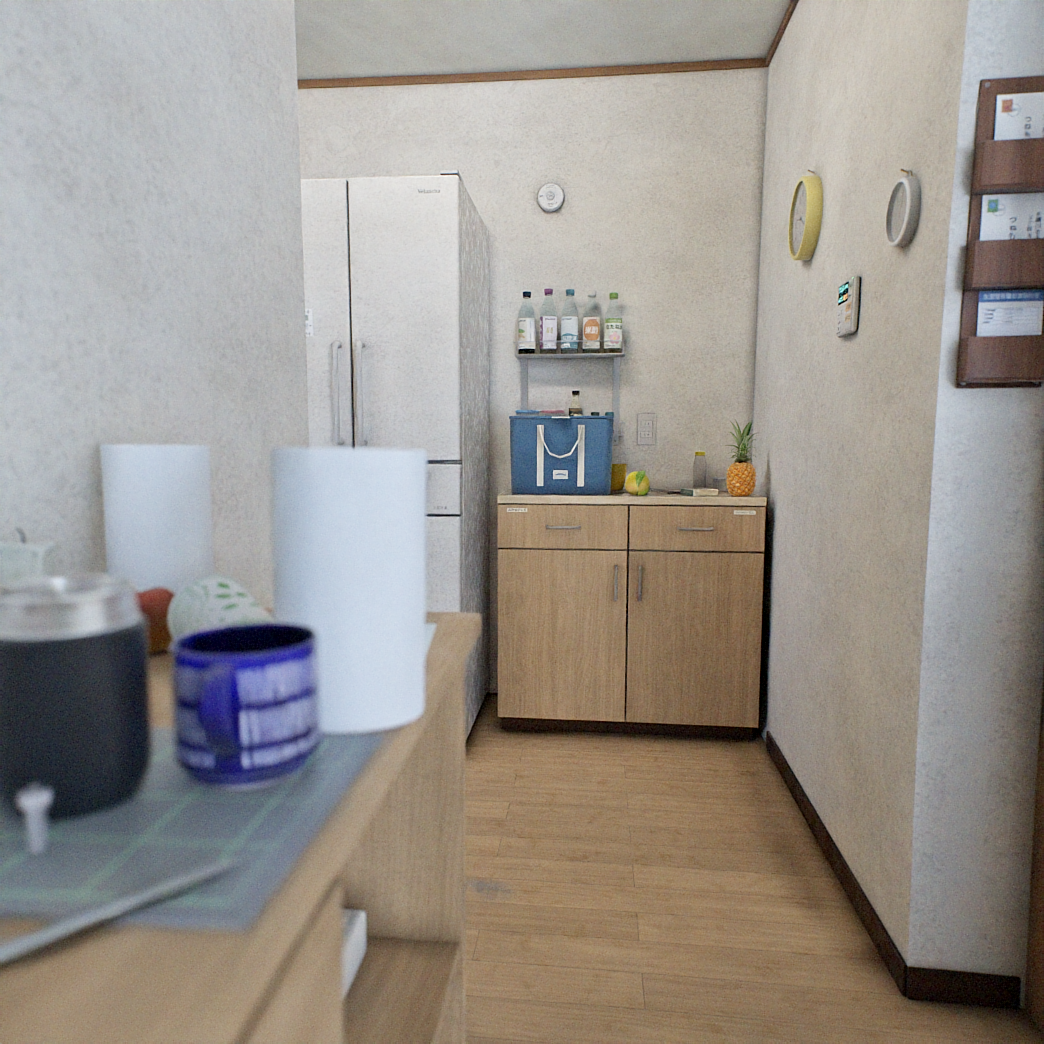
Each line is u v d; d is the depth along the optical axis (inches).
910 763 64.66
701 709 117.37
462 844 39.12
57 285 34.74
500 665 119.83
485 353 128.95
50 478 34.38
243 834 16.84
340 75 130.73
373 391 106.76
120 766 17.79
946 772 63.31
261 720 18.65
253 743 18.64
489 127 130.57
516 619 118.80
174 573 33.67
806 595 96.34
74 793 17.20
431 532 108.04
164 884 14.48
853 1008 64.13
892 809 68.48
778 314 113.85
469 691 117.28
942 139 60.82
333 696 22.44
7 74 32.00
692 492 115.64
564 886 80.50
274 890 14.95
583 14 111.99
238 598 29.01
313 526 22.14
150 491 32.96
